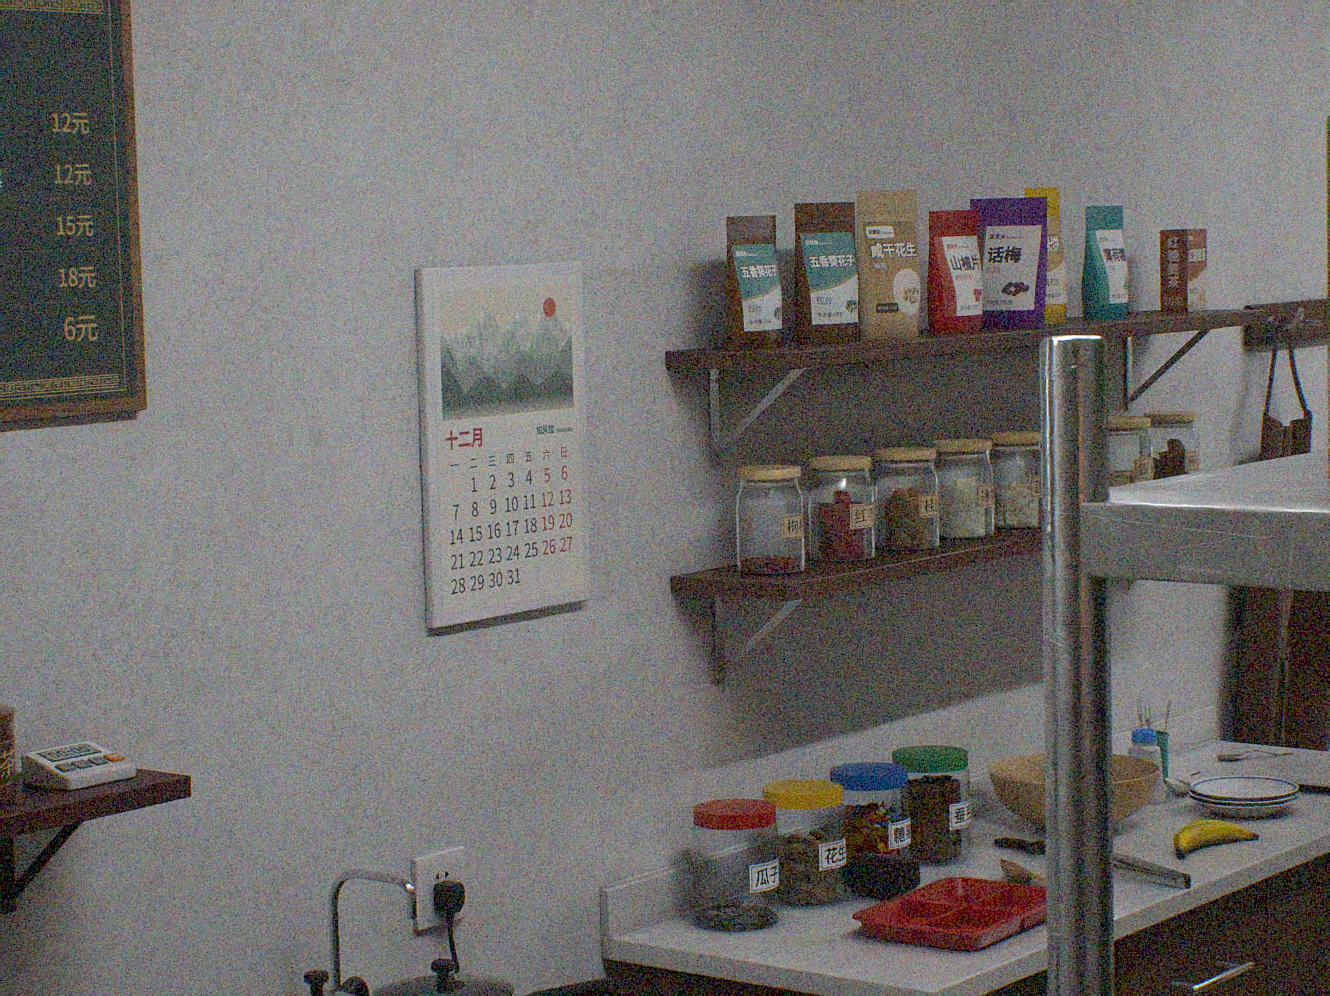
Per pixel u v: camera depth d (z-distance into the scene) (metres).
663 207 3.846
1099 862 1.120
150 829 3.194
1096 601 1.111
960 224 4.205
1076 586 1.108
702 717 3.953
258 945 3.327
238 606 3.283
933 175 4.339
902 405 4.298
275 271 3.307
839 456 4.034
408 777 3.509
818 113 4.107
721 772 3.991
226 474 3.261
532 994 3.382
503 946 3.655
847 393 4.188
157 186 3.166
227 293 3.251
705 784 3.964
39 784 2.958
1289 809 4.475
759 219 3.875
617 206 3.772
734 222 3.822
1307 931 4.308
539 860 3.702
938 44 4.335
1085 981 1.123
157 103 3.162
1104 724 1.117
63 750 2.994
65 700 3.094
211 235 3.230
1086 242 4.487
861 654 4.241
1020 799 4.313
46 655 3.072
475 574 3.565
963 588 4.446
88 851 3.127
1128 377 4.799
